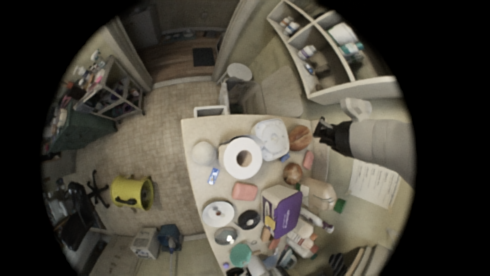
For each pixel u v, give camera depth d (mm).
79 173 578
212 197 355
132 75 492
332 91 183
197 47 903
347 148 106
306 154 446
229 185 365
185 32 705
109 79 330
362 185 203
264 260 538
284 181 436
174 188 1179
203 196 345
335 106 281
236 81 657
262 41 432
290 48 228
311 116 441
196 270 735
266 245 496
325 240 366
